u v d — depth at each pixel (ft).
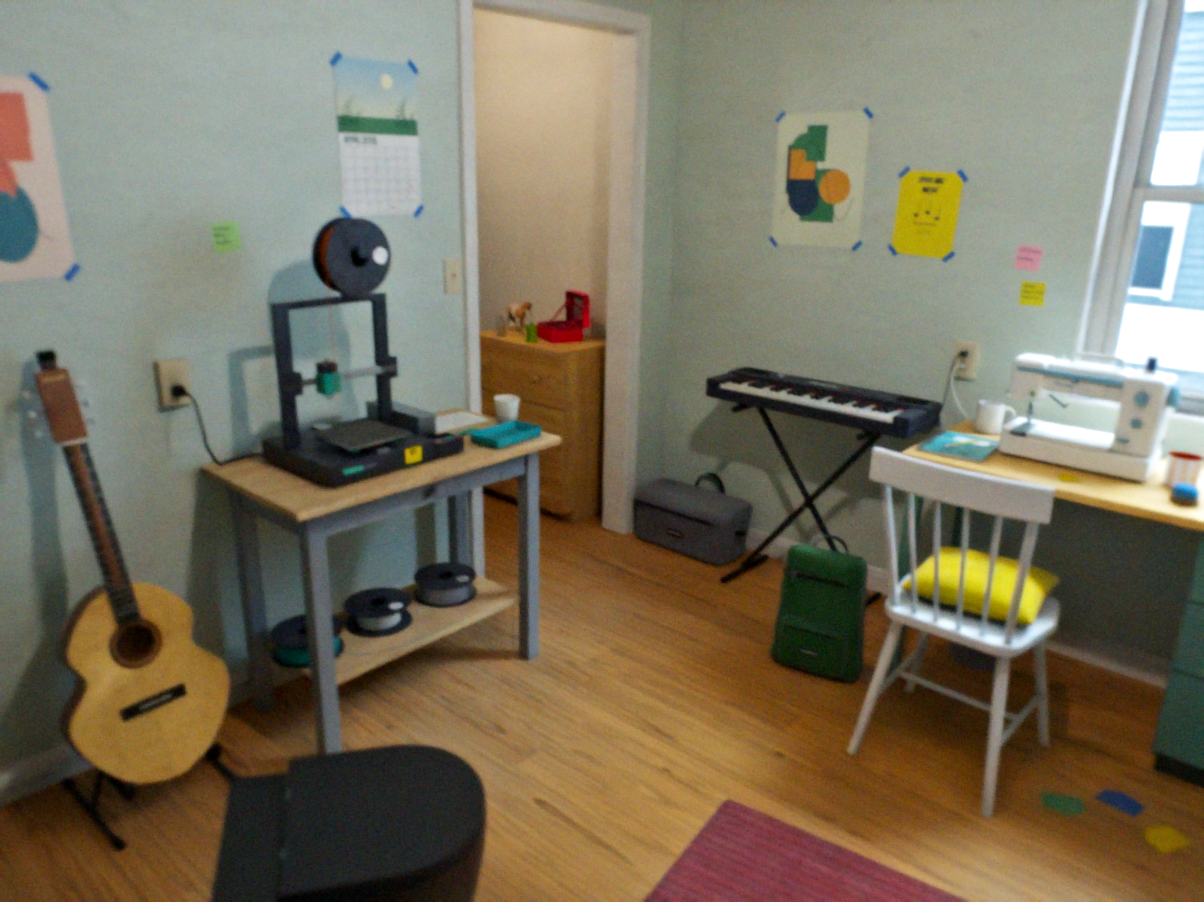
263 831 5.300
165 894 6.535
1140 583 9.396
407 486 7.727
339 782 5.604
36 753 7.552
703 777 7.900
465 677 9.366
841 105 10.451
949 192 9.839
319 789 5.538
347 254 7.593
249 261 8.013
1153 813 7.561
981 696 9.203
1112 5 8.493
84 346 7.152
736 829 7.248
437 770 5.732
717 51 11.377
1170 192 8.735
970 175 9.664
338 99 8.305
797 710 8.905
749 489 12.483
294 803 5.413
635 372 12.417
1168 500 7.713
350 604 8.873
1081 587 9.800
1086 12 8.644
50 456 7.139
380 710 8.775
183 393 7.556
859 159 10.435
